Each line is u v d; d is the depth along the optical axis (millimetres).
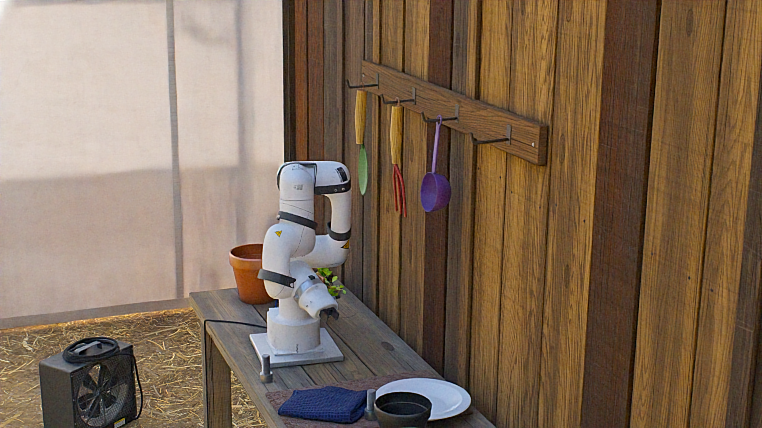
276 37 5125
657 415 1914
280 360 2749
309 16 3541
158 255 5188
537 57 2195
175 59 4987
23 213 4915
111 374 4028
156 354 4784
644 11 1845
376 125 3032
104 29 4847
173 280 5242
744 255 1647
